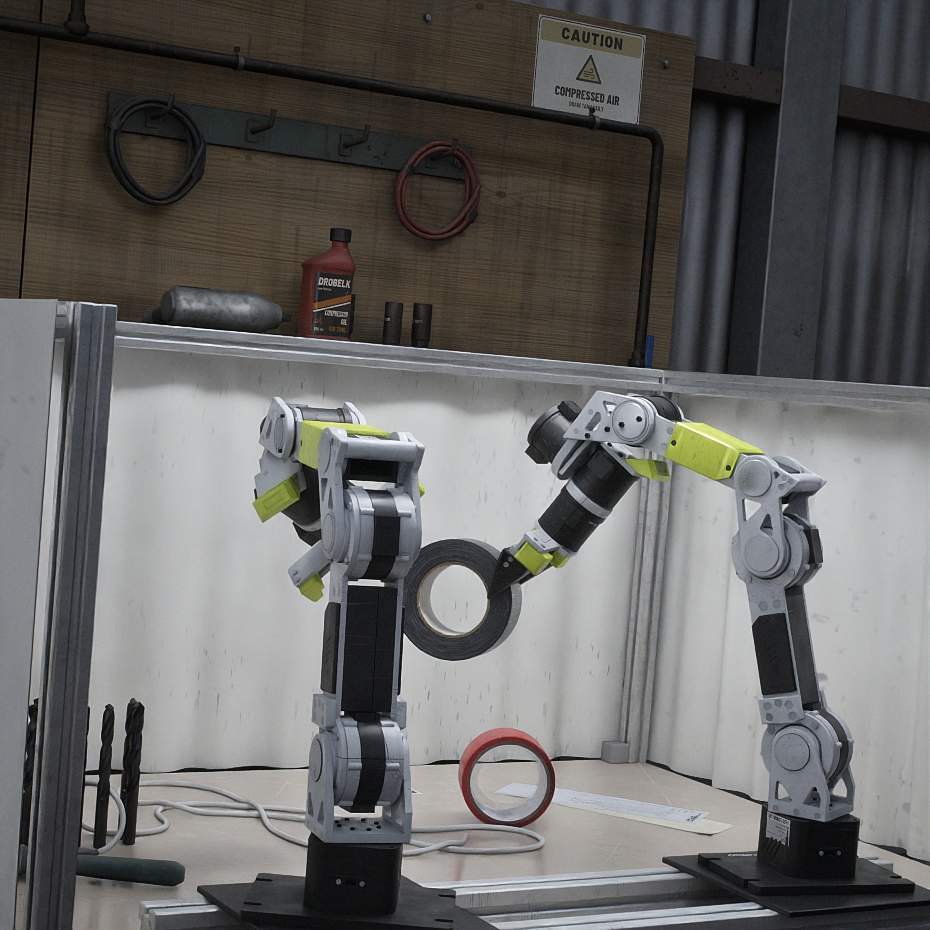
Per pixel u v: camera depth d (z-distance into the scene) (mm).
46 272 3090
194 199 3210
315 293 3183
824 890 1903
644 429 2020
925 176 4219
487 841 2207
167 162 3180
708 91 3765
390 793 1695
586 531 2085
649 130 3593
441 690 2637
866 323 4156
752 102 3851
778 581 1955
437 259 3458
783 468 1981
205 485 2444
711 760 2670
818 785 1920
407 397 2563
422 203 3433
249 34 3236
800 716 1933
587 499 2068
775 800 1944
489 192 3503
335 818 1729
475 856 2133
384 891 1673
